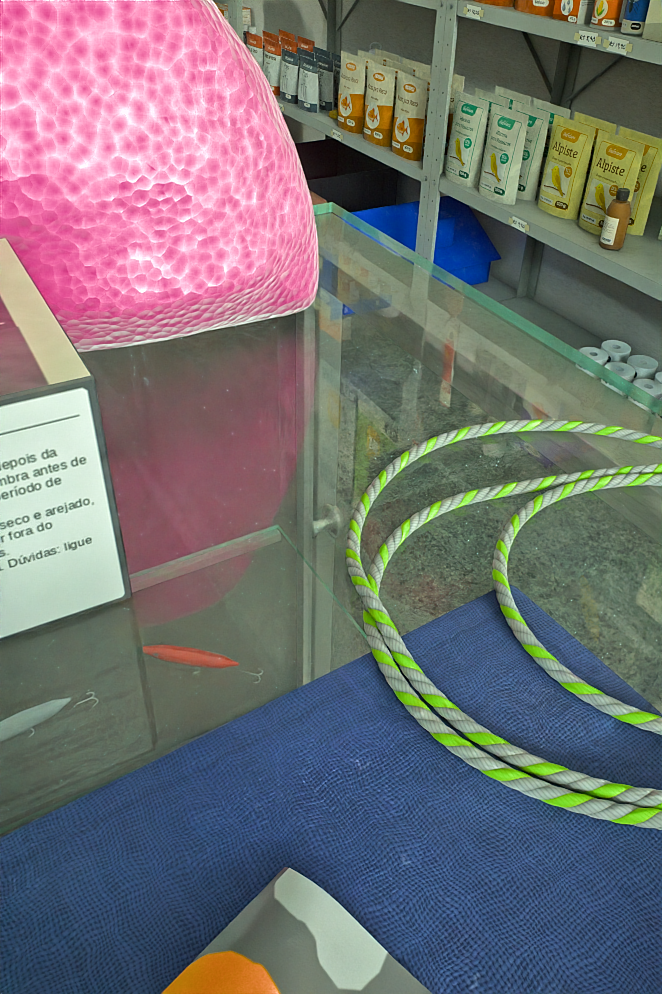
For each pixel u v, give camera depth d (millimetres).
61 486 250
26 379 233
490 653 273
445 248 2411
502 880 212
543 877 213
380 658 264
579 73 2043
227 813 225
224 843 218
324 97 2506
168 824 222
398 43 2626
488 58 2300
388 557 306
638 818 222
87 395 237
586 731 249
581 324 2287
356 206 2758
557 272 2309
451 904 207
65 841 218
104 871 212
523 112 1849
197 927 201
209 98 346
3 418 229
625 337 2163
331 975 187
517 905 207
